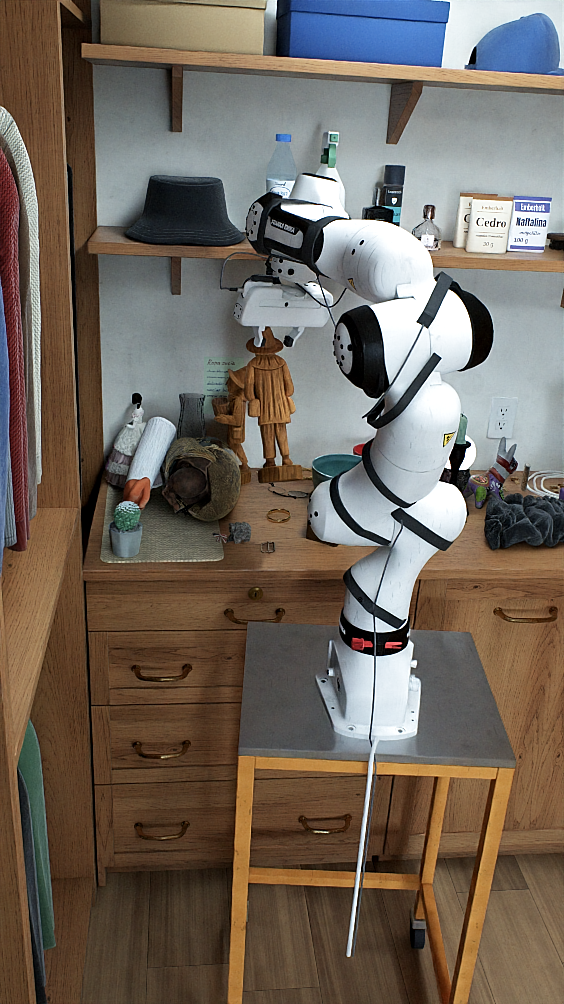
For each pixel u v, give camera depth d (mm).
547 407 2342
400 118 1902
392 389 1166
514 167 2082
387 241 1173
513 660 1994
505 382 2300
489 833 1442
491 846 1453
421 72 1726
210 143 1988
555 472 2401
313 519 1379
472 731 1441
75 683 1834
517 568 1868
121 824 2063
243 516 2032
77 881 2039
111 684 1902
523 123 2044
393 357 1137
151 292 2108
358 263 1203
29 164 1368
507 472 2152
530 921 2124
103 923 2052
